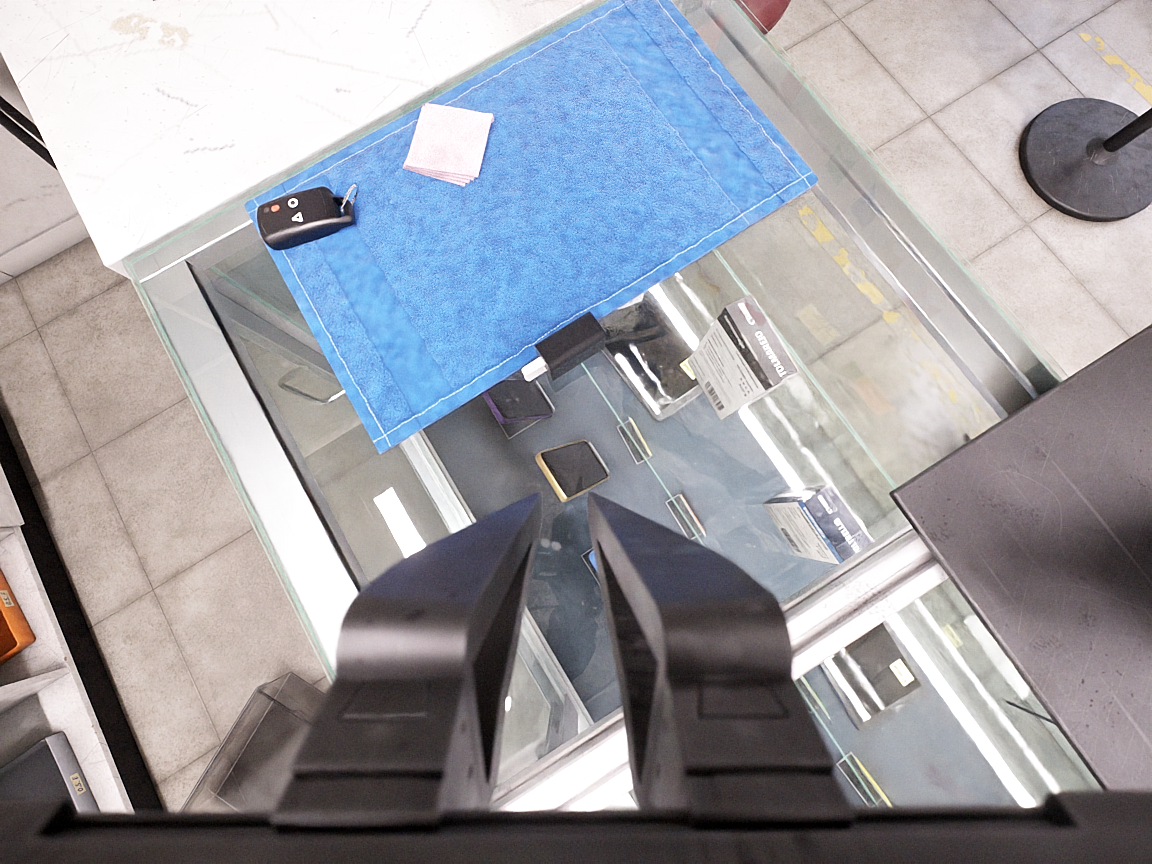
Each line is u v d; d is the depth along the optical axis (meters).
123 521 1.276
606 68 0.373
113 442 1.315
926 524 0.274
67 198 1.322
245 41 0.390
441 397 0.328
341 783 0.056
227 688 1.194
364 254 0.349
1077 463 0.278
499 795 0.276
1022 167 1.394
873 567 0.276
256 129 0.375
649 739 0.079
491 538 0.099
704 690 0.066
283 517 0.328
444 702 0.064
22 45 0.395
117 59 0.390
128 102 0.382
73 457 1.310
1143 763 0.250
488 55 0.383
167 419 1.323
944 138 1.423
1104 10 1.490
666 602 0.071
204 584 1.241
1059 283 1.333
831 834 0.052
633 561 0.087
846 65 1.476
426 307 0.341
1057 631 0.262
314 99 0.379
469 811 0.056
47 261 1.420
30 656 1.118
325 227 0.341
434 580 0.078
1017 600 0.266
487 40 0.385
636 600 0.084
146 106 0.381
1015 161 1.404
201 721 1.182
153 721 1.185
